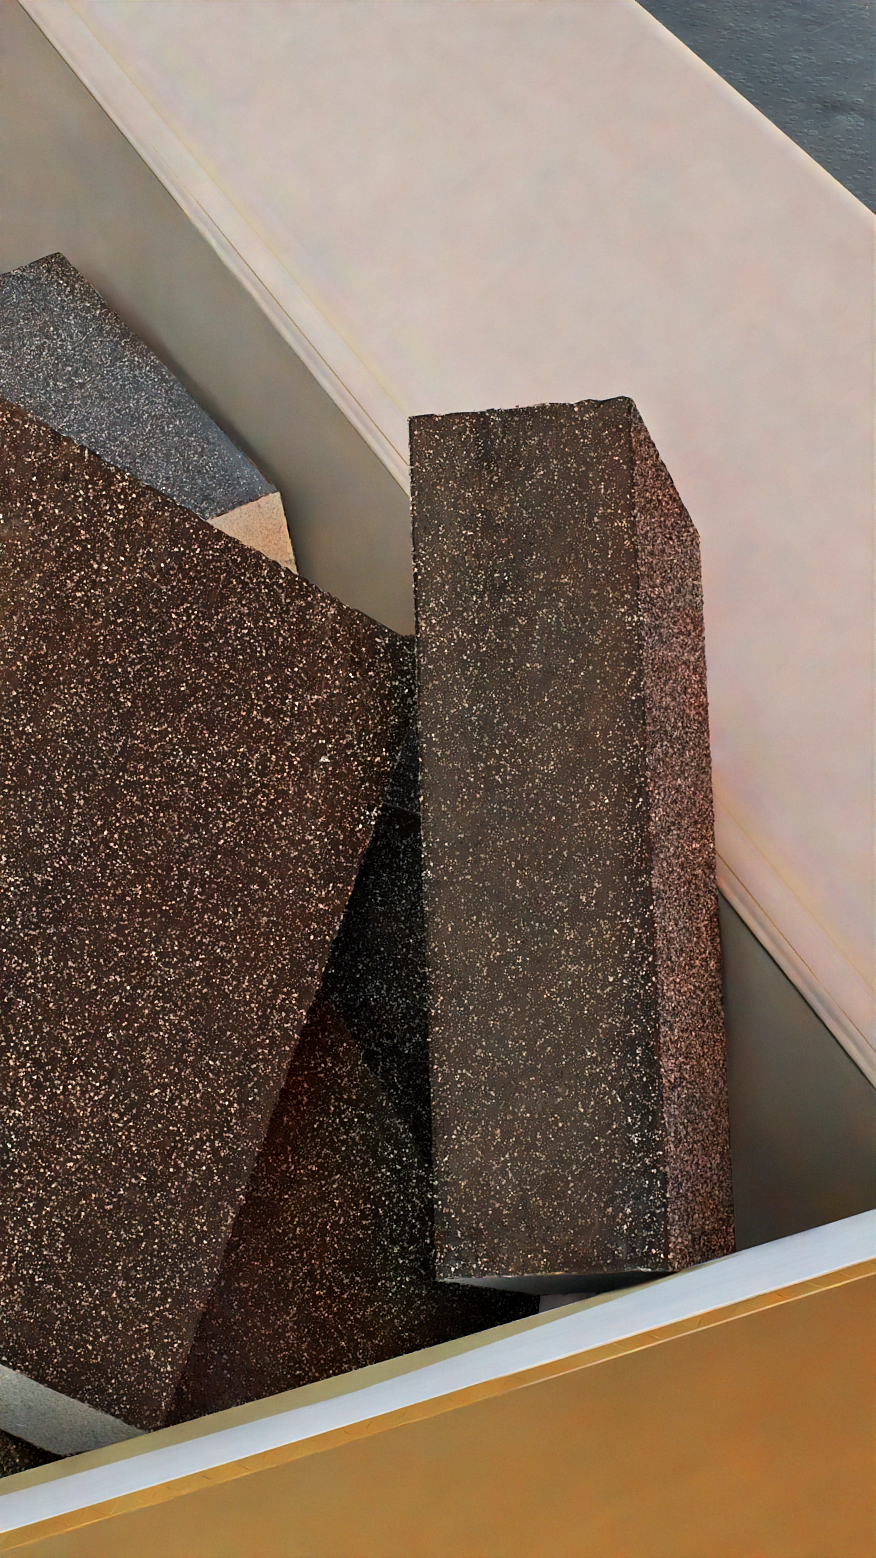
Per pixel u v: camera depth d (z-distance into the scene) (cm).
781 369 48.7
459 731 38.1
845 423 47.4
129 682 37.5
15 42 65.4
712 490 48.0
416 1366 33.0
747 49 88.7
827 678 44.9
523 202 53.6
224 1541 37.4
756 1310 29.8
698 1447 40.3
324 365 53.6
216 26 60.6
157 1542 36.9
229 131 58.6
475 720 38.1
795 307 49.2
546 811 37.8
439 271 53.7
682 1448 40.1
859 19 90.5
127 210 61.1
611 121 53.7
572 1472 39.5
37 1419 36.5
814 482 47.1
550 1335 31.8
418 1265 40.9
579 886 37.5
